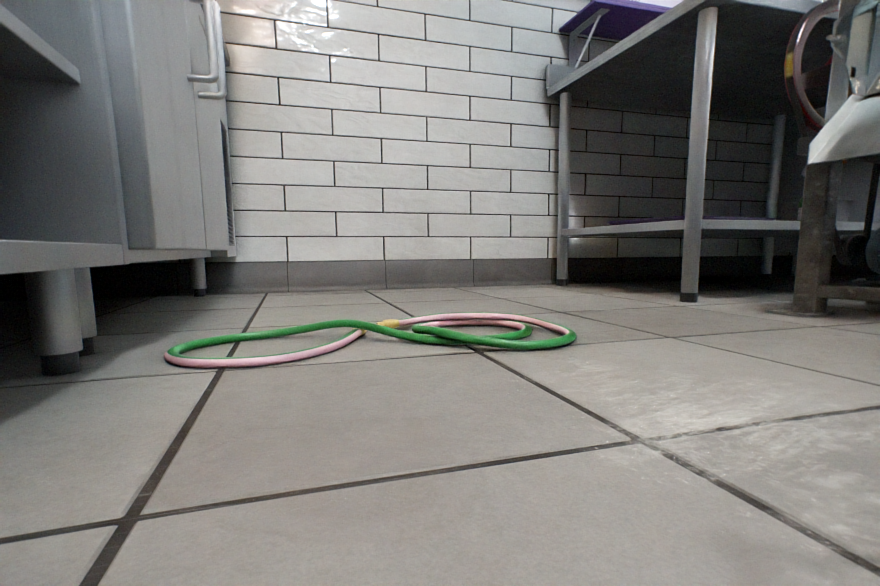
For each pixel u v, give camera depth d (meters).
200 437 0.331
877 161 0.955
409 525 0.224
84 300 0.587
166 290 1.399
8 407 0.401
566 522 0.226
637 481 0.266
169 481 0.269
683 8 1.078
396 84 1.521
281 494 0.256
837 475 0.274
